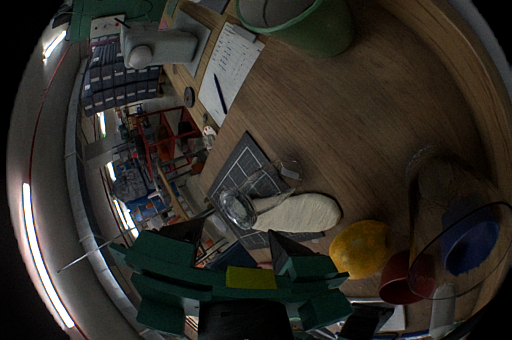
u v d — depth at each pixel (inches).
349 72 5.17
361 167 6.37
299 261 4.31
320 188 8.19
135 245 2.71
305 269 4.03
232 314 2.09
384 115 4.96
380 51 3.97
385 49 3.80
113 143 140.49
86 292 20.44
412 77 3.59
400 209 5.59
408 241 5.54
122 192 97.68
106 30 19.25
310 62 5.98
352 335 6.83
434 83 3.03
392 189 5.66
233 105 10.00
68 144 53.72
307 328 2.43
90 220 54.60
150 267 2.41
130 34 8.98
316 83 6.25
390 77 4.20
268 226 11.60
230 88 15.73
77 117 66.83
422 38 2.38
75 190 50.53
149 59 12.06
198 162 67.53
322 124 6.87
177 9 16.52
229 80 15.38
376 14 3.19
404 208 5.44
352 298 9.21
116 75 59.08
